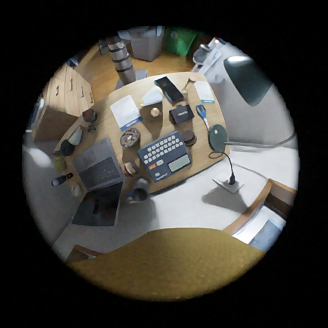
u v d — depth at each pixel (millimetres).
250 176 172
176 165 283
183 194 290
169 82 228
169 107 273
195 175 374
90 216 173
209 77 354
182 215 203
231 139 545
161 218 221
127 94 235
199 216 173
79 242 126
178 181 368
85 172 288
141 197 291
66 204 327
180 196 287
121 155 306
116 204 208
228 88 288
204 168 366
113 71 561
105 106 236
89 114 195
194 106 278
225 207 152
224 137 313
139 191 329
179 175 359
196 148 333
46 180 202
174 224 183
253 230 74
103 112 243
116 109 249
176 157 276
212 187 248
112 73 574
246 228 96
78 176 301
